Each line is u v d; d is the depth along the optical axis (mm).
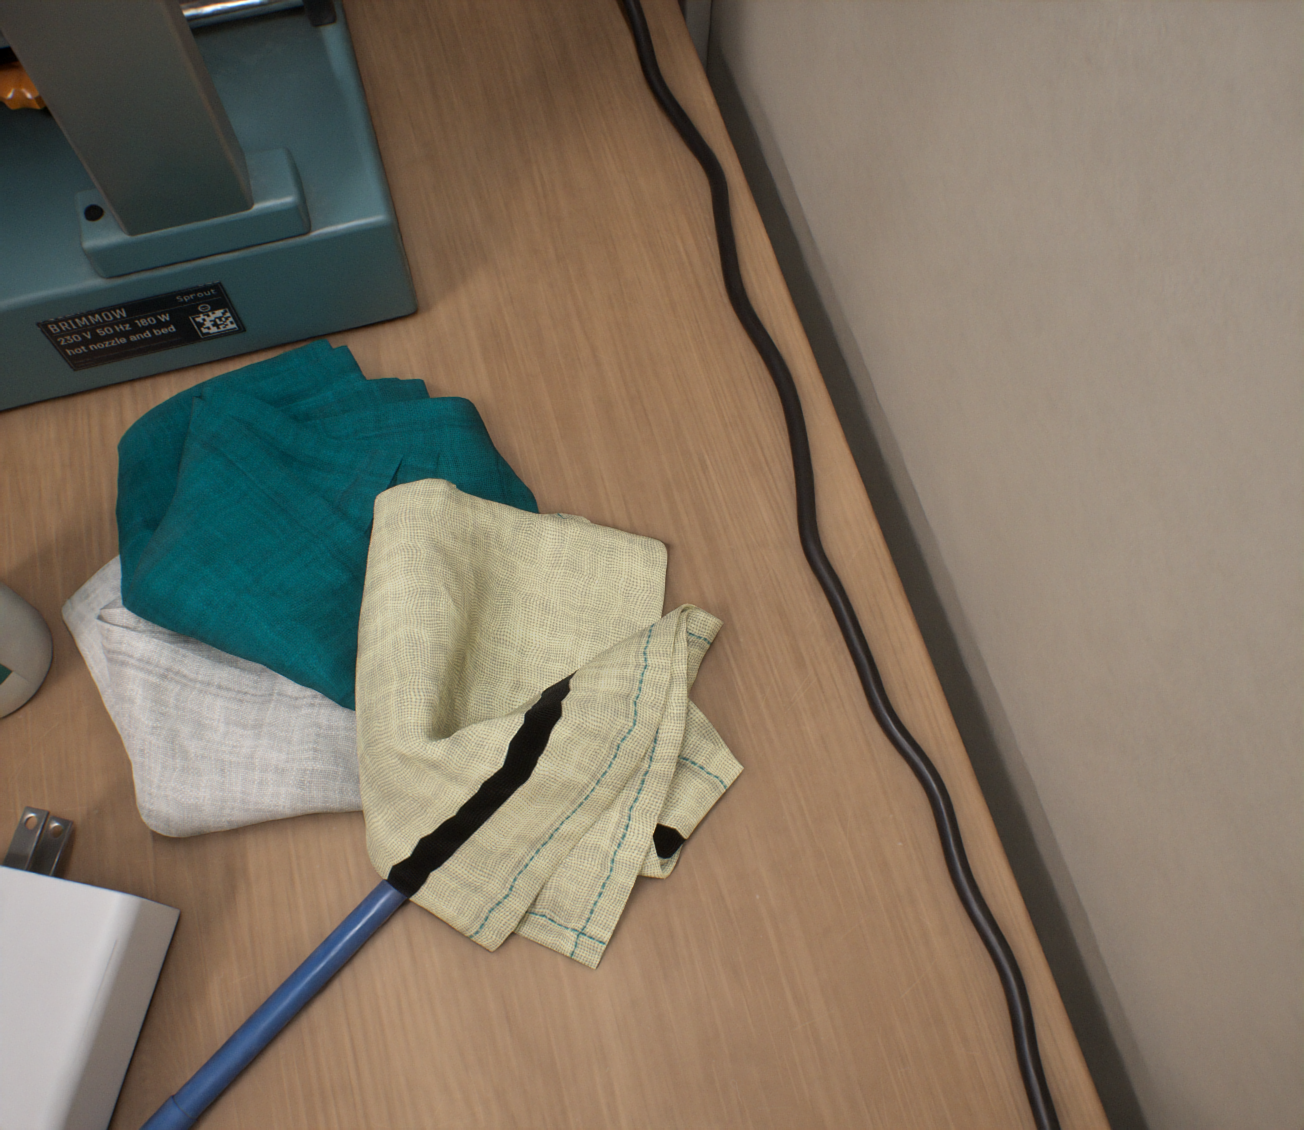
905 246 394
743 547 423
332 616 381
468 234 470
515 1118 357
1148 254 263
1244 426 246
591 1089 360
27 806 363
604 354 451
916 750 391
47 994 332
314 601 380
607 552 407
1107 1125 357
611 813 368
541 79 498
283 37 428
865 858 384
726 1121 357
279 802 373
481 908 364
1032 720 391
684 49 504
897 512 469
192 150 352
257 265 403
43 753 397
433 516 377
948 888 381
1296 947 276
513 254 467
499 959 373
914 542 459
